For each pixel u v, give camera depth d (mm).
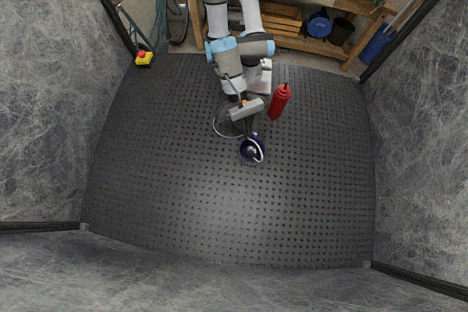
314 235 604
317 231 608
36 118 378
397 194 522
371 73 703
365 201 637
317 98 761
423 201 401
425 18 357
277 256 584
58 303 165
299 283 441
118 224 603
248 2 412
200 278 426
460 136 294
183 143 694
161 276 390
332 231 607
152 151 684
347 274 496
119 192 637
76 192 583
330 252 585
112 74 703
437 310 188
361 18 1529
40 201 412
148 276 371
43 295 164
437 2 294
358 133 719
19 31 251
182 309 264
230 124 718
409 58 467
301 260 579
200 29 1541
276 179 660
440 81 349
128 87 770
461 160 288
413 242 403
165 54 828
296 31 1512
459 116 295
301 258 581
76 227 550
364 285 389
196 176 660
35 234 354
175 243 592
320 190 650
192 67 799
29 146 365
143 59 752
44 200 428
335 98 765
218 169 668
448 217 303
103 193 633
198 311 267
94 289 242
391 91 584
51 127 441
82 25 453
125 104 743
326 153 690
